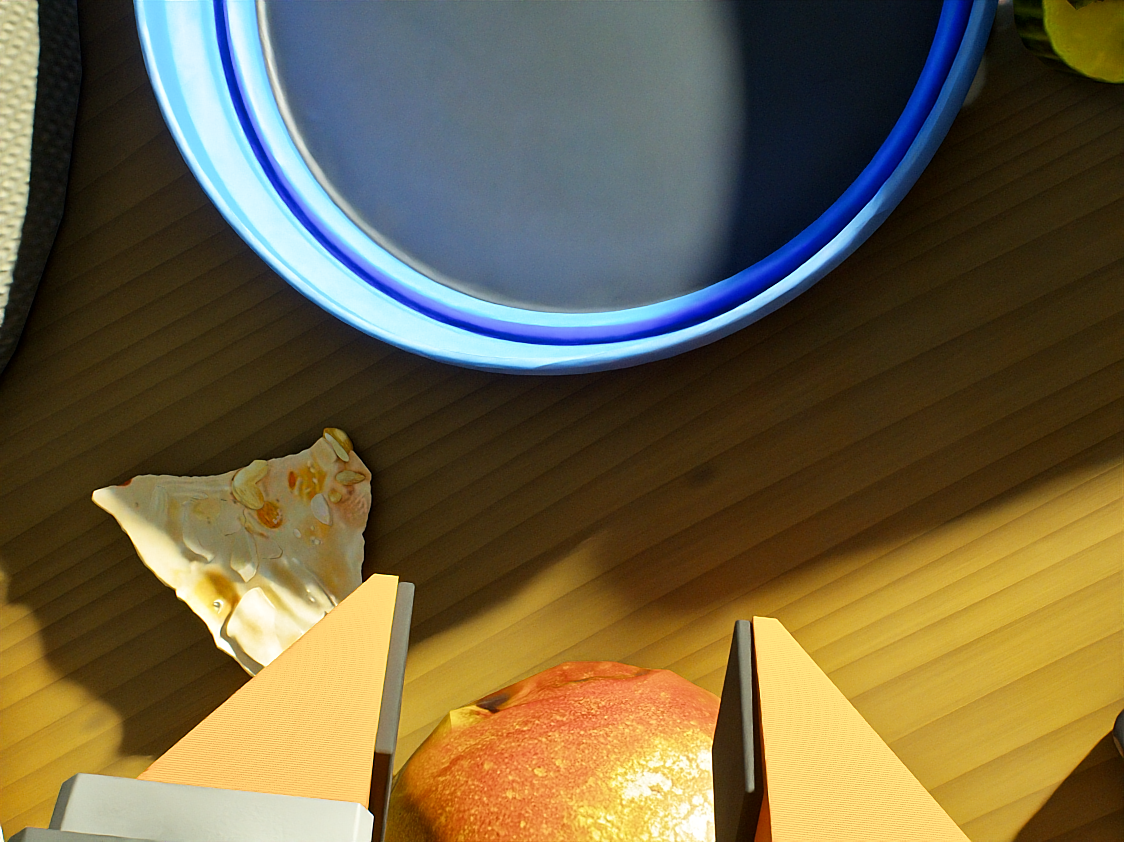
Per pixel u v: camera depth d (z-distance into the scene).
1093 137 0.507
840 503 0.516
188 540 0.542
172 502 0.545
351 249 0.535
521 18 0.536
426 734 0.537
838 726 0.284
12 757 0.564
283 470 0.540
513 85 0.536
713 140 0.524
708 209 0.524
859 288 0.518
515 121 0.536
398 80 0.545
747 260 0.522
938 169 0.515
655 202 0.527
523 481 0.535
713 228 0.524
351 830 0.251
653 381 0.529
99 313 0.565
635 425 0.529
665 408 0.528
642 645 0.526
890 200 0.485
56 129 0.558
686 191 0.525
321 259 0.533
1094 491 0.502
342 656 0.283
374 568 0.543
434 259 0.541
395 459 0.543
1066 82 0.510
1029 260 0.509
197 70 0.542
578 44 0.532
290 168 0.542
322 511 0.537
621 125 0.529
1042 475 0.505
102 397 0.564
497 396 0.538
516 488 0.536
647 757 0.476
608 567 0.529
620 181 0.529
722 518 0.523
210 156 0.535
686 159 0.525
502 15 0.537
